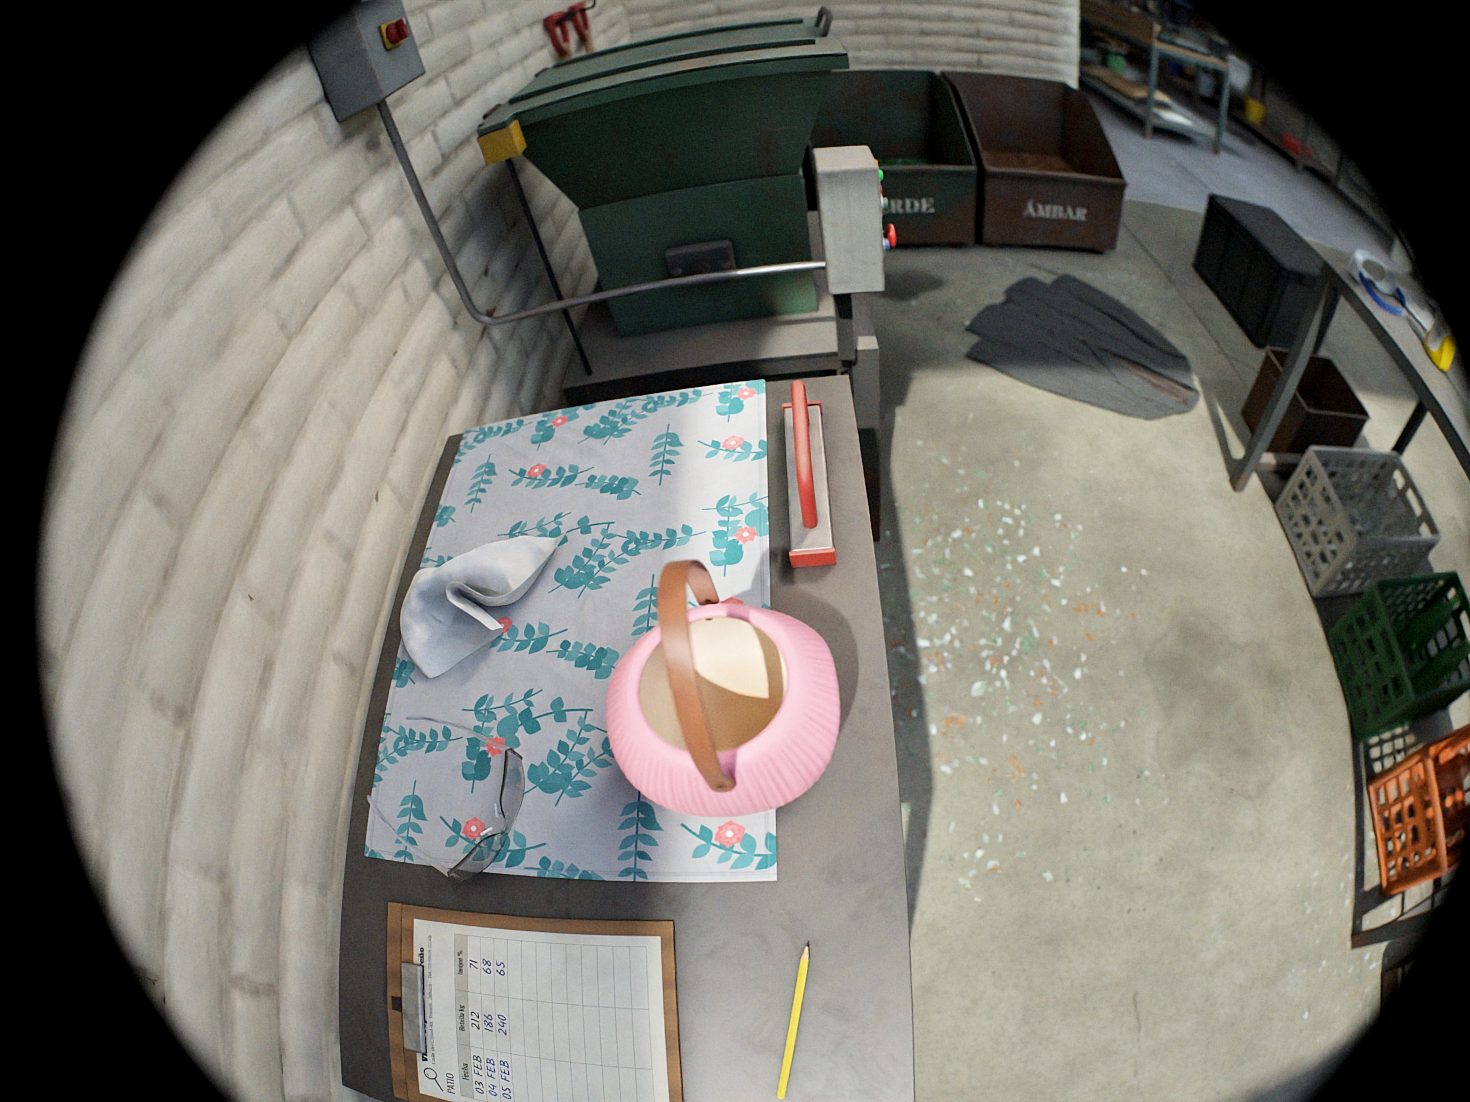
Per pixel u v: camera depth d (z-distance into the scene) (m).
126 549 0.356
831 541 0.706
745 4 1.894
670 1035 0.490
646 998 0.509
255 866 0.478
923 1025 1.091
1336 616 1.365
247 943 0.431
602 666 0.688
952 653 1.493
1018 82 2.140
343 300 0.667
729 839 0.582
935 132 2.416
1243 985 0.975
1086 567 1.558
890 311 2.158
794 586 0.710
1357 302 0.855
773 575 0.720
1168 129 3.363
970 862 1.252
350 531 0.720
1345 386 1.440
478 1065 0.477
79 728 0.282
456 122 0.867
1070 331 2.011
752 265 1.138
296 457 0.614
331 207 0.602
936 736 1.401
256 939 0.446
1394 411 1.721
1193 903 1.107
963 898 1.216
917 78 2.197
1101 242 2.223
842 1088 0.452
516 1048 0.487
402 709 0.691
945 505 1.704
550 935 0.546
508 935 0.548
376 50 0.485
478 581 0.720
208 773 0.440
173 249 0.349
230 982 0.388
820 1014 0.491
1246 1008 0.943
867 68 2.188
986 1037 1.056
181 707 0.421
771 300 1.211
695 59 0.765
